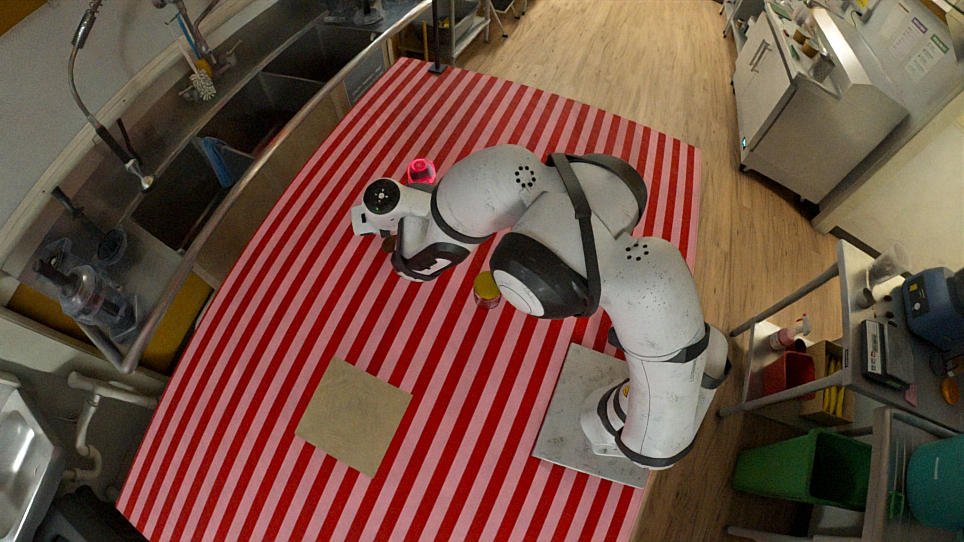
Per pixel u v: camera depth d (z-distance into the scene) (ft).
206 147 3.794
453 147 3.942
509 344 3.039
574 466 2.573
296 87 4.476
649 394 1.503
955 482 1.572
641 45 9.823
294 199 3.595
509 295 1.306
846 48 4.908
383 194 2.225
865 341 2.724
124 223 3.266
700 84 9.153
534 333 3.087
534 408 2.817
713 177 7.492
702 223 6.900
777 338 4.731
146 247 3.139
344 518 2.361
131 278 2.971
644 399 1.542
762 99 6.368
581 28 9.990
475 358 2.979
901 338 2.569
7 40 1.498
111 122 2.832
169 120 3.492
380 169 3.782
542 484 2.554
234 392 2.718
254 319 3.019
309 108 3.904
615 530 2.382
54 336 2.627
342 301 3.140
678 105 8.557
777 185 7.590
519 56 9.026
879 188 5.278
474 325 3.099
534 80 8.558
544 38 9.543
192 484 2.316
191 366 2.774
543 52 9.182
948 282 2.438
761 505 4.516
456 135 4.024
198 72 3.589
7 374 2.171
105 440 3.693
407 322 3.087
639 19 10.706
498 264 1.282
